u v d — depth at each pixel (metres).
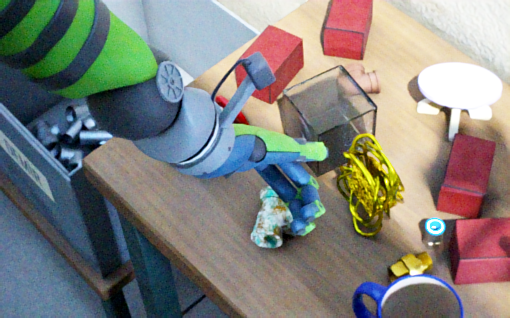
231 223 1.068
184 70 1.868
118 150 1.139
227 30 1.630
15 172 1.687
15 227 2.067
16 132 1.469
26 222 2.074
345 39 1.186
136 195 1.097
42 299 1.953
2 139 1.609
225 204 1.085
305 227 0.883
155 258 1.276
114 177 1.114
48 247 2.032
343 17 1.187
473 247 0.975
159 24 1.831
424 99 1.145
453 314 0.907
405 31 1.239
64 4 0.643
